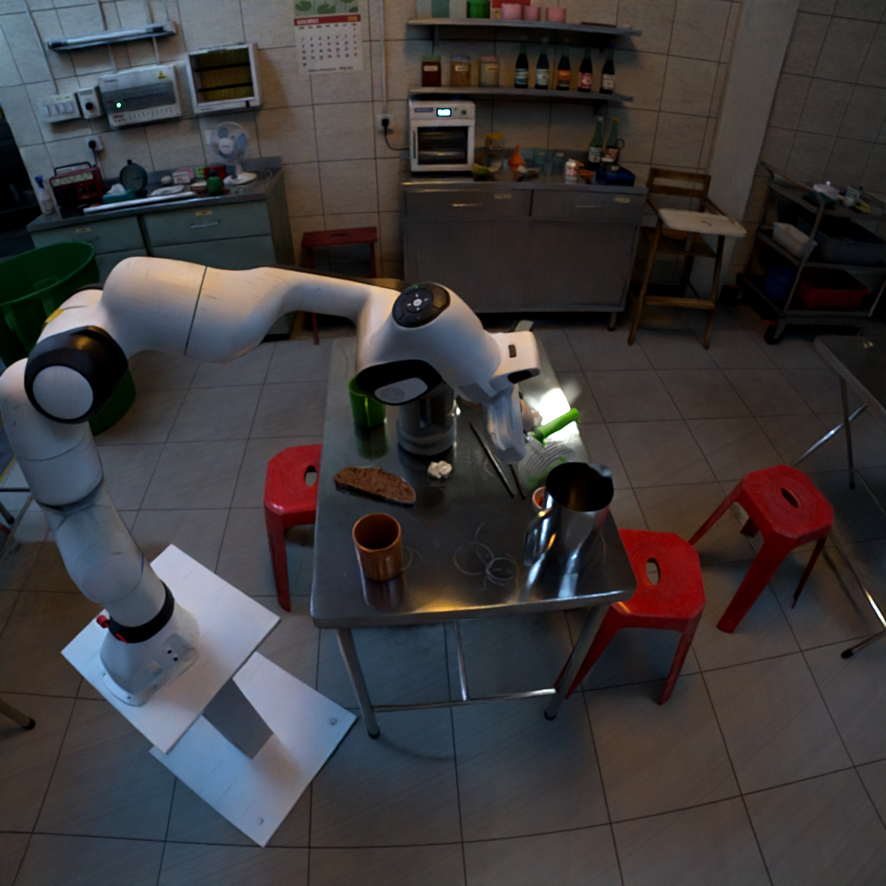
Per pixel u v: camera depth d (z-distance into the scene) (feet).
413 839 4.014
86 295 1.924
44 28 6.703
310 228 9.595
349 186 9.128
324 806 4.203
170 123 7.995
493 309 9.404
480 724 4.806
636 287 10.857
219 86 7.542
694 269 10.394
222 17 6.985
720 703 4.826
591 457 7.461
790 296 8.988
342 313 2.452
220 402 8.349
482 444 4.044
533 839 3.999
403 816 4.163
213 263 8.386
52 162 8.090
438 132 7.782
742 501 5.074
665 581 4.288
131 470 7.225
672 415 8.137
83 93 7.274
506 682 5.125
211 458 7.421
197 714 2.854
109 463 7.320
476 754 4.588
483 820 4.136
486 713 4.887
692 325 10.188
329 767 4.473
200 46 7.232
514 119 8.501
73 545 2.228
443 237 8.466
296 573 6.063
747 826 3.929
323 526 3.492
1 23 6.577
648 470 7.273
